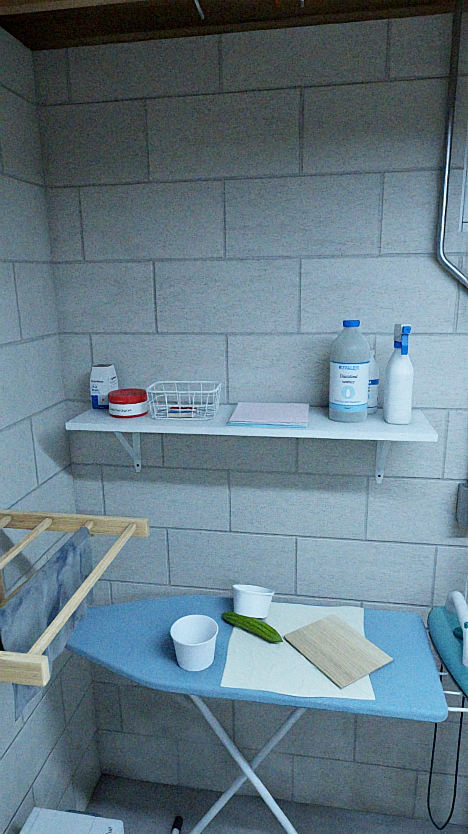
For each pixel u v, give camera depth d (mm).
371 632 1383
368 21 1257
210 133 1373
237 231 1422
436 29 1239
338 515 1573
